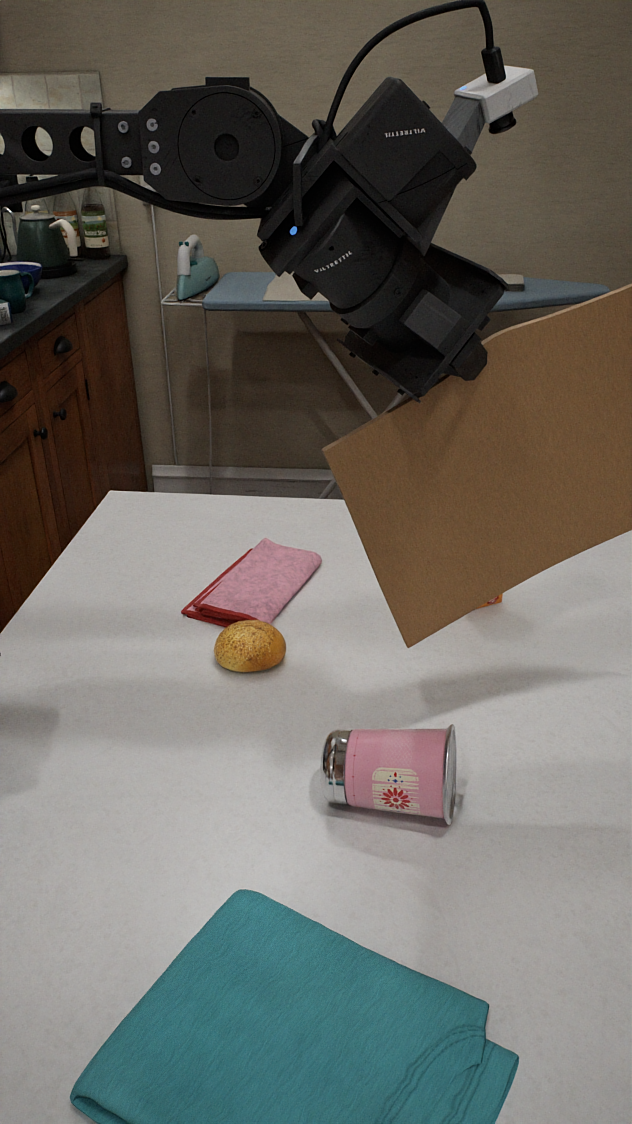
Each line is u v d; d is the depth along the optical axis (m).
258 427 3.049
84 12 2.480
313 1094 0.537
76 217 2.700
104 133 0.497
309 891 0.681
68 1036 0.583
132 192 0.511
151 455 3.144
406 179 0.496
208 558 1.137
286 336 2.881
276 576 1.051
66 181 0.499
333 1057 0.557
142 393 3.030
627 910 0.661
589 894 0.674
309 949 0.619
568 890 0.678
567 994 0.603
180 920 0.660
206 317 2.876
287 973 0.606
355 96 2.516
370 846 0.719
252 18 2.446
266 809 0.756
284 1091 0.539
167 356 2.955
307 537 1.182
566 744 0.821
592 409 0.673
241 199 0.501
